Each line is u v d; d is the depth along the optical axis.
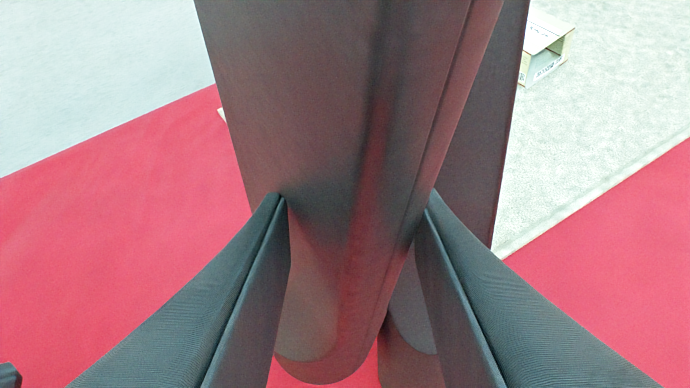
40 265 0.466
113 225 0.488
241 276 0.082
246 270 0.085
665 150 0.495
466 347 0.069
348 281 0.118
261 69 0.082
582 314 0.405
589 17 0.629
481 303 0.070
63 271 0.460
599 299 0.412
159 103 0.879
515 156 0.502
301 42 0.063
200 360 0.061
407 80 0.053
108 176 0.526
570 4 0.647
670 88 0.545
